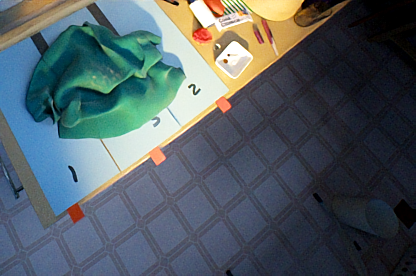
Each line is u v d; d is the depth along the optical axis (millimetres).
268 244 1357
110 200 1463
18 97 821
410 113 1640
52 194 710
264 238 1370
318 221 1396
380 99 1683
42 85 821
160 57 814
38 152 755
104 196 1472
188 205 1447
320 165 1520
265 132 1608
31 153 754
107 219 1423
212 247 1359
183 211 1435
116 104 732
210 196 1464
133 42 812
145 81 778
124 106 743
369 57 1814
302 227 1386
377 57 1813
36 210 697
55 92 774
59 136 769
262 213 1421
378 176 1485
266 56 880
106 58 823
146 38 837
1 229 1404
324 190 1462
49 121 791
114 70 781
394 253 1319
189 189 1481
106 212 1438
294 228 1386
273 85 1735
